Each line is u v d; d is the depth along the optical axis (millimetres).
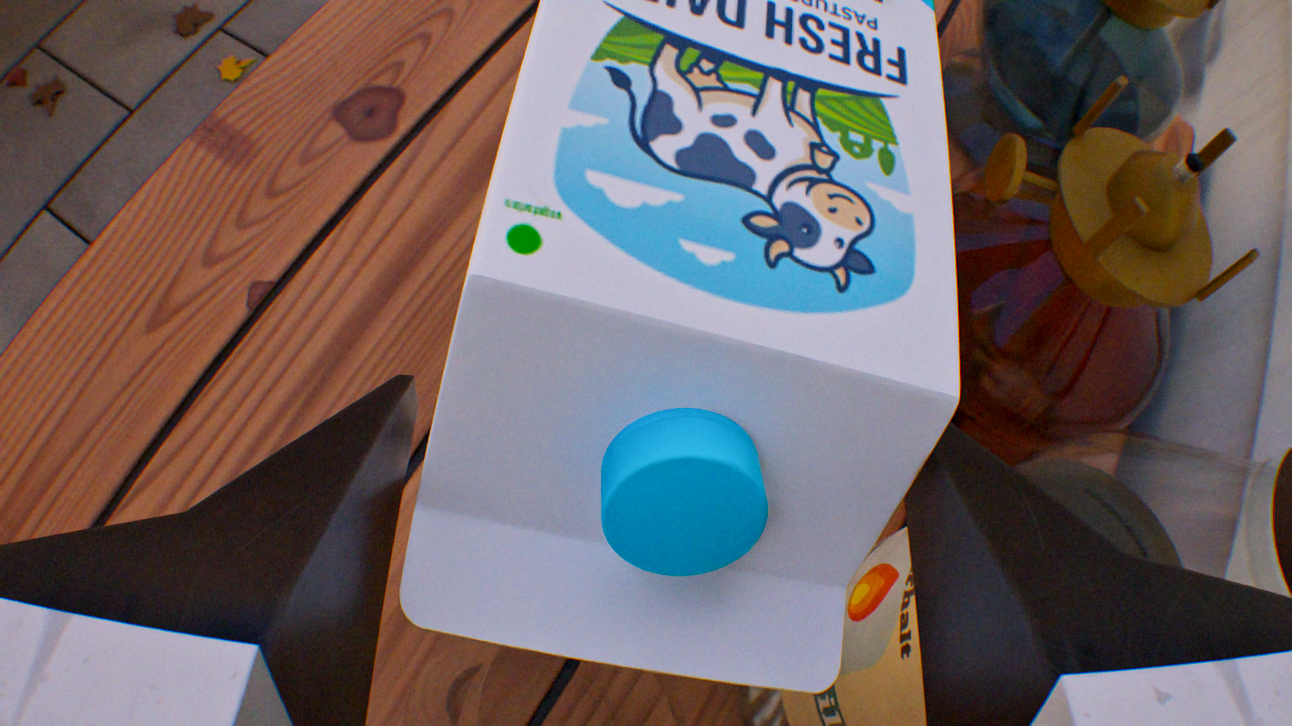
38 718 64
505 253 101
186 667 71
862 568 255
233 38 1481
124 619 77
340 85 405
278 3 1510
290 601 82
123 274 350
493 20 435
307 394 349
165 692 69
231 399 341
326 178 385
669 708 331
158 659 71
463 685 320
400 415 125
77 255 1263
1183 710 71
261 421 341
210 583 82
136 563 83
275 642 78
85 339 337
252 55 1458
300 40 410
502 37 435
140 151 1350
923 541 119
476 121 410
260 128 388
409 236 382
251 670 72
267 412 343
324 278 368
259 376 347
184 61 1438
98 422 326
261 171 381
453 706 316
